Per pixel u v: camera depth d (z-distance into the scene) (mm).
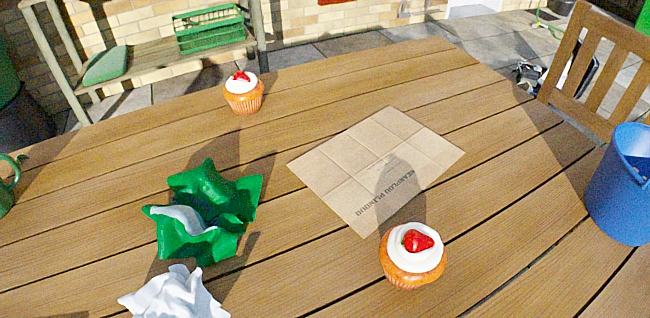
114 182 459
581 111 875
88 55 1714
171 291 297
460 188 457
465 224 411
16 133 1318
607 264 352
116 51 1697
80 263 355
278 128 554
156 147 518
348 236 401
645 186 303
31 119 1425
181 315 291
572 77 869
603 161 389
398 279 314
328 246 390
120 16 1678
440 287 348
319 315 327
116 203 430
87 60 1714
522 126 564
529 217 415
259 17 1709
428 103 614
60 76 1367
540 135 546
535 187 459
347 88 646
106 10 1614
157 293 309
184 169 482
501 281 349
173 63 1640
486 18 2978
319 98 620
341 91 638
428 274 311
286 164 492
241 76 544
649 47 633
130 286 340
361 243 393
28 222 394
